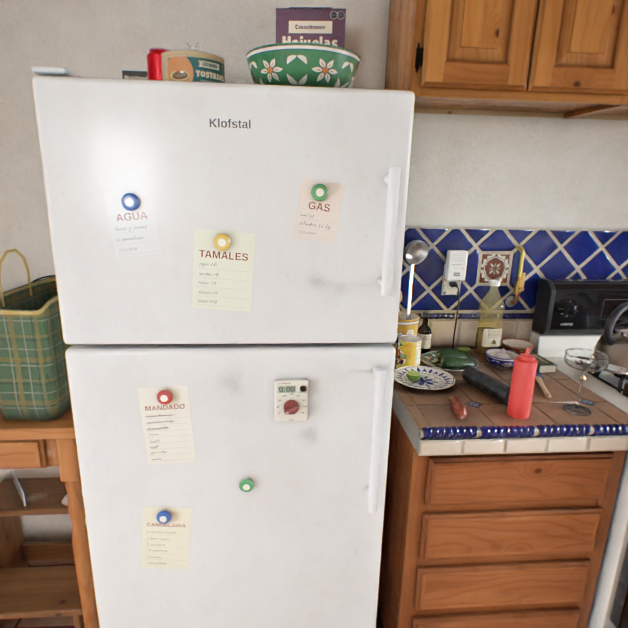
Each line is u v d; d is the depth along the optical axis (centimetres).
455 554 135.1
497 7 125.2
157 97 88.1
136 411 104.2
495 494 130.8
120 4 146.0
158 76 116.3
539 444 125.1
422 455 123.1
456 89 131.6
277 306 100.6
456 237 173.6
